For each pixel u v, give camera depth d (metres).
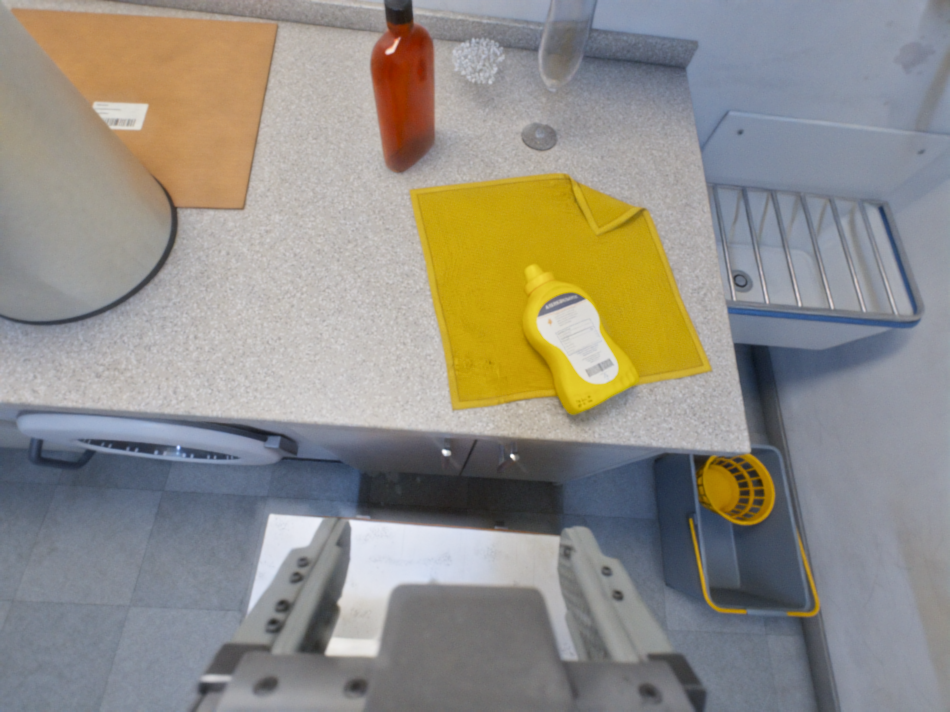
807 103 0.862
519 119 0.716
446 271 0.603
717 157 0.980
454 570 0.585
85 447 0.884
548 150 0.697
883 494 1.111
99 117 0.485
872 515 1.135
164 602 1.202
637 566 1.329
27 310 0.503
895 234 1.021
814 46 0.762
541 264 0.620
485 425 0.533
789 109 0.876
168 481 1.310
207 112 0.665
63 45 0.690
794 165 0.989
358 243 0.610
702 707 0.104
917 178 1.022
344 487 1.343
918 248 1.072
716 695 1.227
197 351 0.538
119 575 1.216
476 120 0.708
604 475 1.418
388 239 0.616
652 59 0.780
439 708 0.062
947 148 0.926
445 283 0.596
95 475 1.300
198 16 0.742
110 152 0.479
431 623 0.078
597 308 0.546
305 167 0.648
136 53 0.696
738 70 0.808
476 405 0.540
